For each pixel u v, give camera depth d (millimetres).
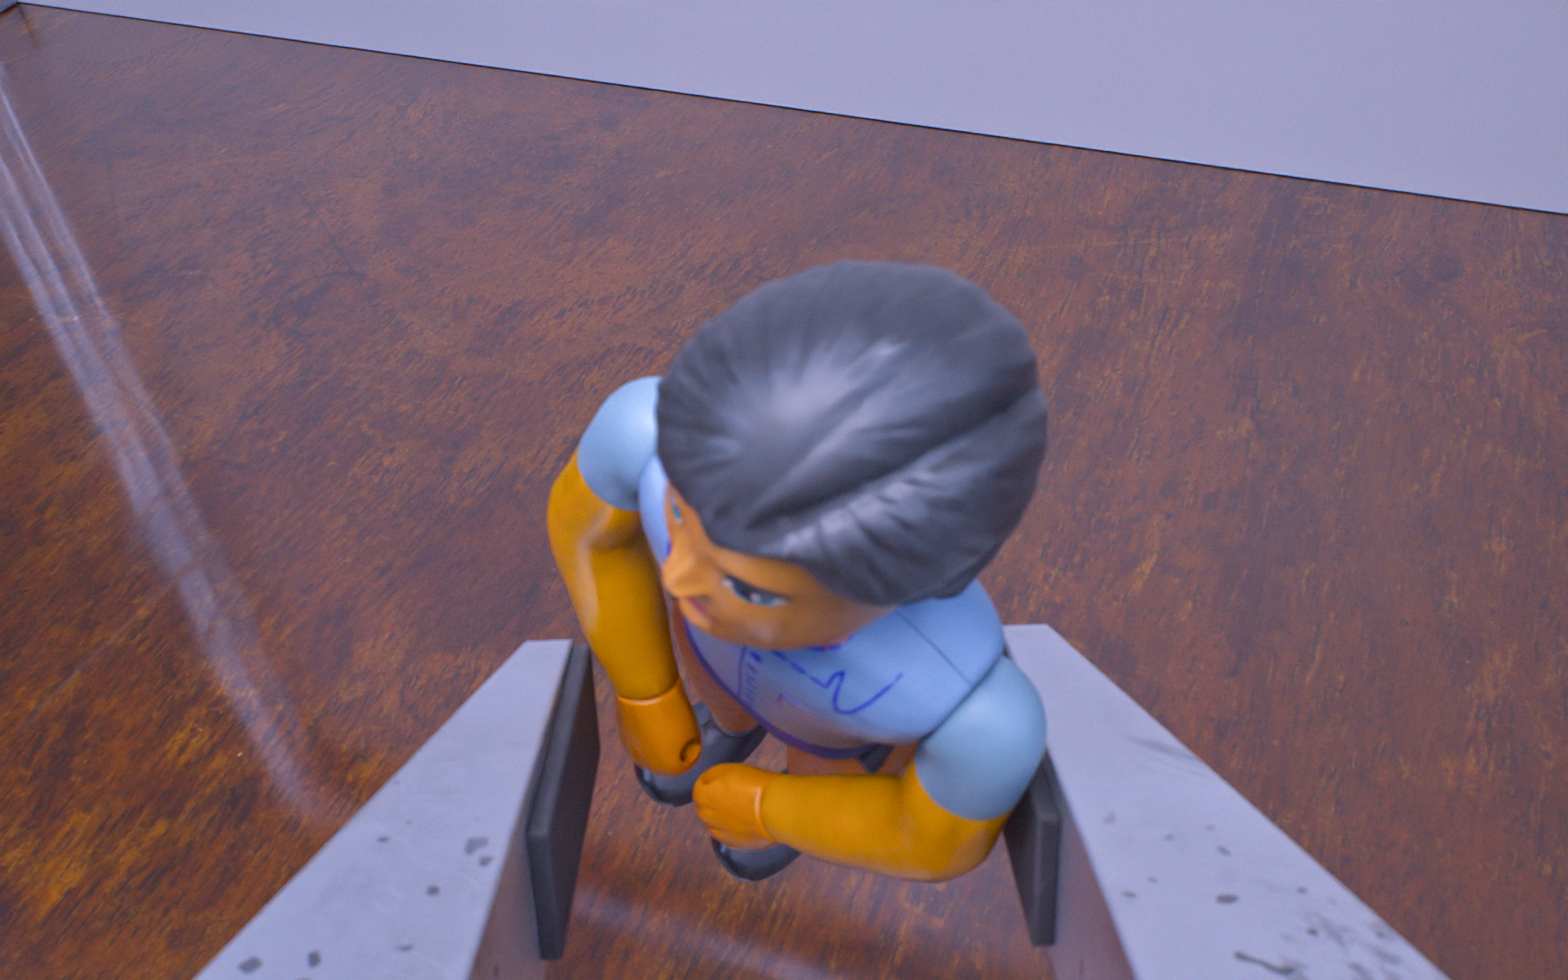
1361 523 511
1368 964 91
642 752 147
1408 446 540
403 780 118
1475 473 527
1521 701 448
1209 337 599
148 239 712
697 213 699
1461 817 418
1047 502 529
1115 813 109
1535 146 637
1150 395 572
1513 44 613
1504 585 485
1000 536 89
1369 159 670
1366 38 635
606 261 671
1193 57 671
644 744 146
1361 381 571
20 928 419
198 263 692
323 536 539
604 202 712
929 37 716
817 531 83
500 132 775
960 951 395
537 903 117
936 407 82
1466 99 635
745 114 774
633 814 436
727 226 688
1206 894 99
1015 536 517
